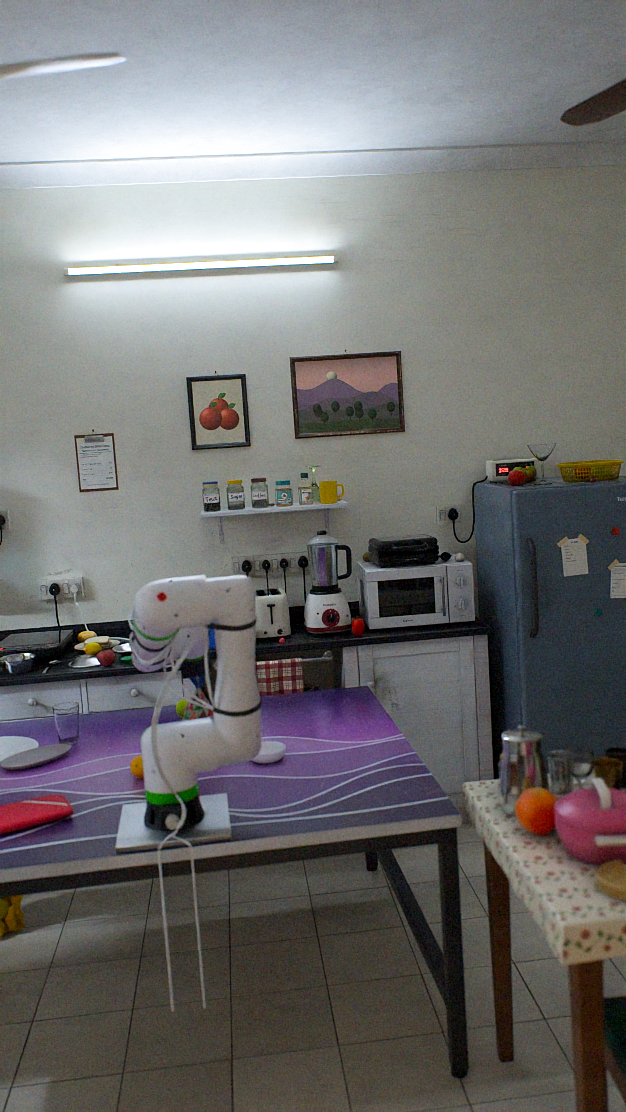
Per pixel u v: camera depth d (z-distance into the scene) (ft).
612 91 7.820
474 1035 8.926
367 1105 8.096
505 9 9.216
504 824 7.545
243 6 8.786
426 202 14.006
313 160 13.617
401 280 14.093
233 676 7.923
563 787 8.044
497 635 13.645
